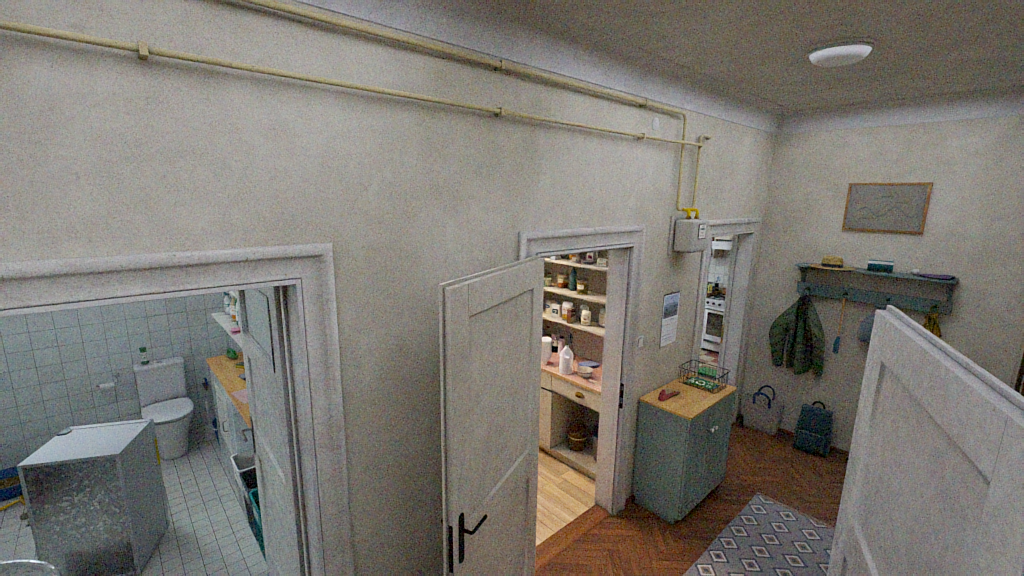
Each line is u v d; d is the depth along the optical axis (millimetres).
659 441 3367
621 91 2729
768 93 3506
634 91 2809
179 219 1390
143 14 1261
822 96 3579
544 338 4170
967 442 825
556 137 2426
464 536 1896
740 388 4949
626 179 2913
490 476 2099
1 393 3681
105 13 1211
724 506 3591
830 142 4132
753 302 4792
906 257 3841
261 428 2482
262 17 1450
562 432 4277
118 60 1243
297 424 1856
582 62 2440
